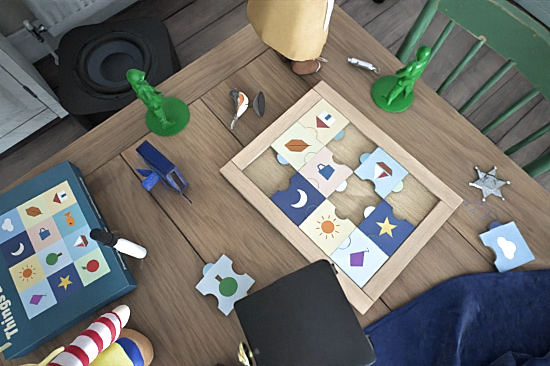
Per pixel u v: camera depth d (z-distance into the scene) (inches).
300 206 24.21
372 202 24.64
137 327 22.08
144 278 23.00
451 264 23.60
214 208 24.54
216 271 22.97
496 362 21.02
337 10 30.08
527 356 21.30
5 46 49.00
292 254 23.65
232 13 66.64
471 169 25.76
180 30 65.23
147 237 23.83
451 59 64.22
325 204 24.28
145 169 23.43
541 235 24.33
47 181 23.19
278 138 25.77
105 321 15.26
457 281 23.07
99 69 53.54
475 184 25.26
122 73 53.16
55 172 23.39
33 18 57.74
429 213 24.20
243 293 22.57
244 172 25.17
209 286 22.67
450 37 65.76
